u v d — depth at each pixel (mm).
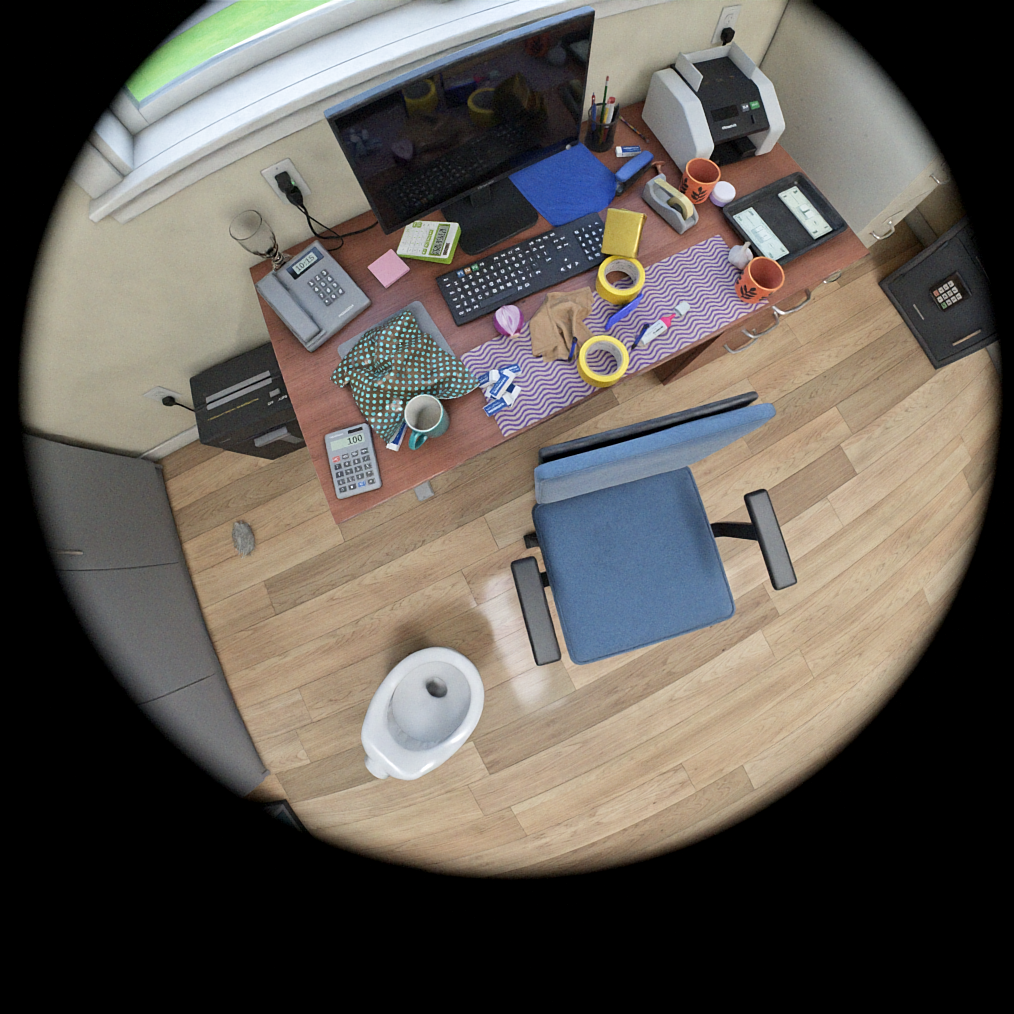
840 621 1430
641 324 988
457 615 1509
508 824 1295
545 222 1075
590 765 1347
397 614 1515
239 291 1140
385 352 934
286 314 946
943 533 1483
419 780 1350
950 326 1515
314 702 1434
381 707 1155
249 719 1416
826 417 1642
